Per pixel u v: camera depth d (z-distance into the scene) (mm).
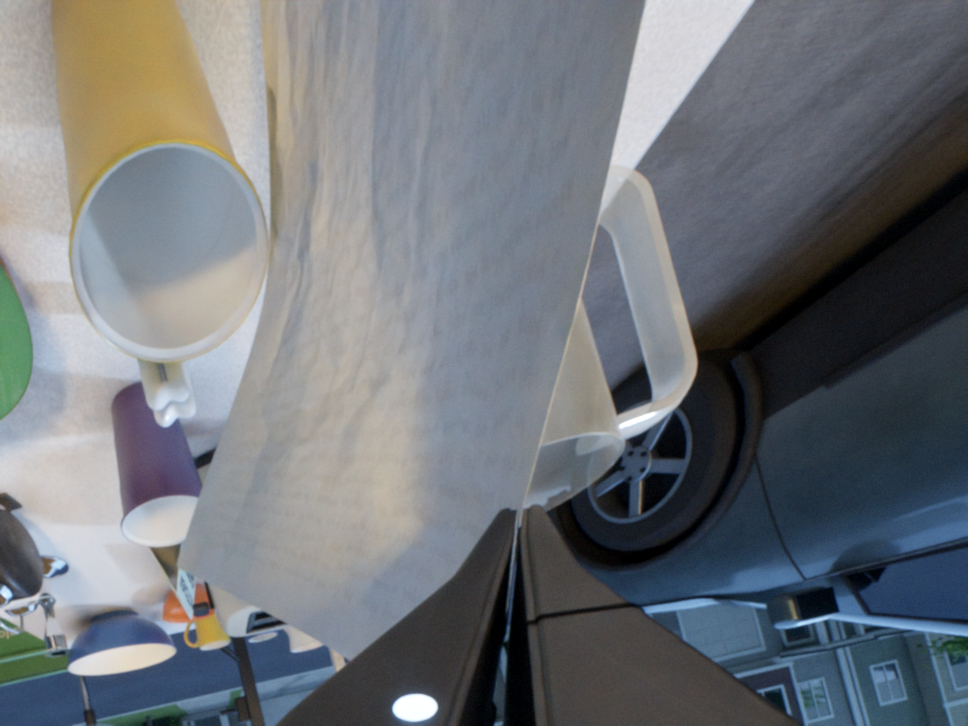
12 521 503
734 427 1485
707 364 1521
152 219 241
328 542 156
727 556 1569
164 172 237
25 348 307
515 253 83
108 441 461
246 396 218
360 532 143
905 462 1144
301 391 176
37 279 298
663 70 264
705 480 1581
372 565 138
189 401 269
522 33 73
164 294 244
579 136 64
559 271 71
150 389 257
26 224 267
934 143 1115
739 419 1476
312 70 150
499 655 84
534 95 73
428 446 119
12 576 489
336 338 156
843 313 1198
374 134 124
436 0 92
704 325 1587
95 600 882
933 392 1078
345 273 150
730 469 1531
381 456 136
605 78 58
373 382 139
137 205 239
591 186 62
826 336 1235
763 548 1469
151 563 773
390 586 131
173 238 240
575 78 64
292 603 169
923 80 969
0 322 287
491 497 100
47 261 289
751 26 815
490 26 79
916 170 1177
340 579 149
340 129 140
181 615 997
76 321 331
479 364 99
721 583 1622
